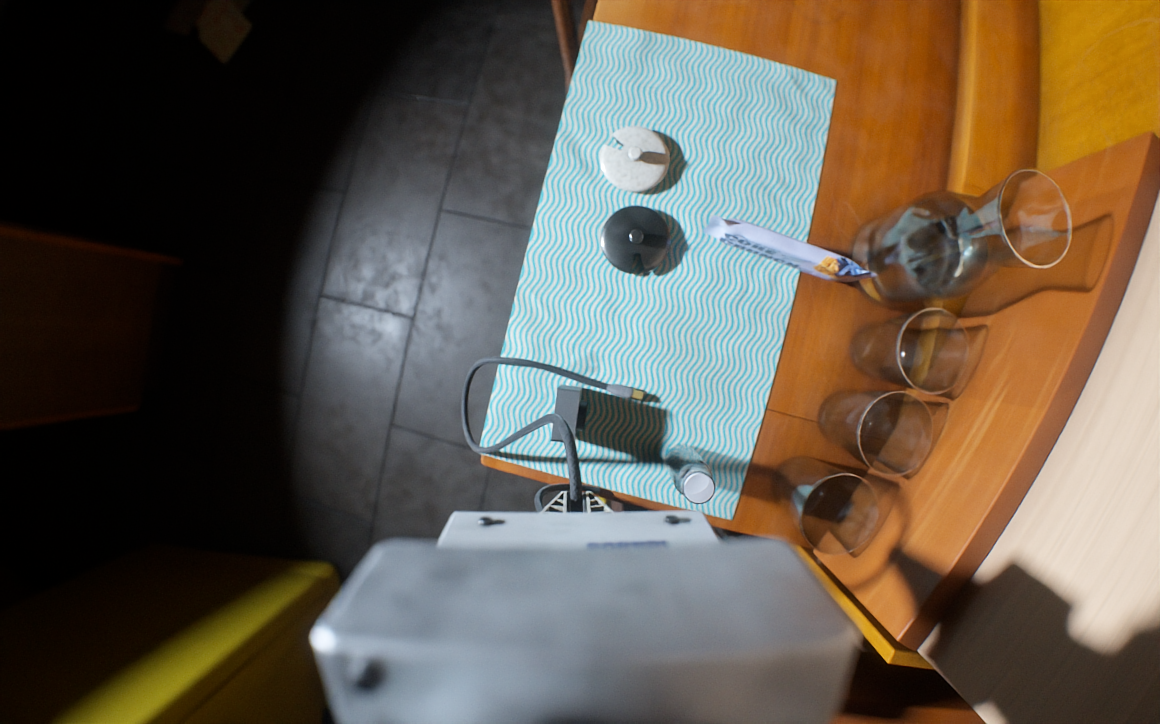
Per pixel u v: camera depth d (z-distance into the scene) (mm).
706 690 71
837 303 450
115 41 1317
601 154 455
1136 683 134
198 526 1369
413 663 70
